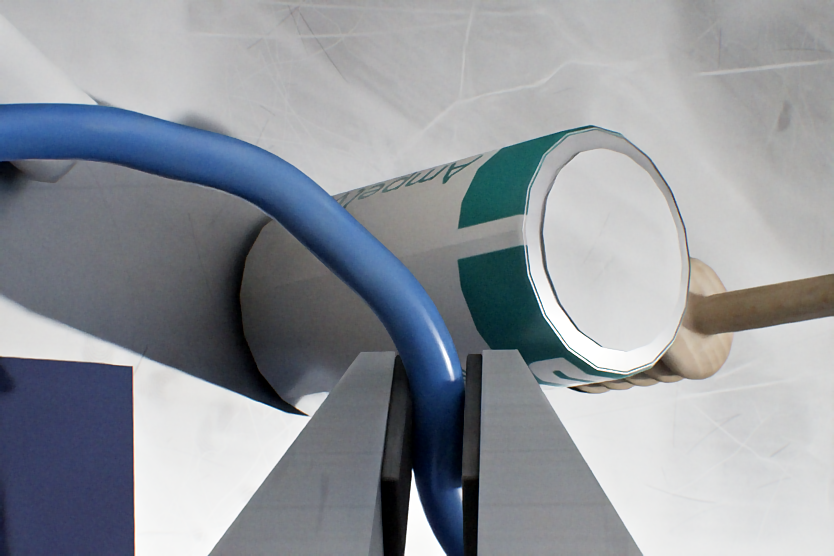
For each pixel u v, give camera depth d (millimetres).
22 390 256
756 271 372
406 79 316
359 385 230
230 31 293
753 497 362
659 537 342
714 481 355
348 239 223
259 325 280
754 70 381
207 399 280
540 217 244
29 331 262
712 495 354
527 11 339
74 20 274
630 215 255
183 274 280
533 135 335
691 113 366
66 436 260
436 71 321
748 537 359
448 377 229
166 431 274
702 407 355
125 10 280
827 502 377
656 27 362
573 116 343
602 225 251
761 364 369
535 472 208
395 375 234
